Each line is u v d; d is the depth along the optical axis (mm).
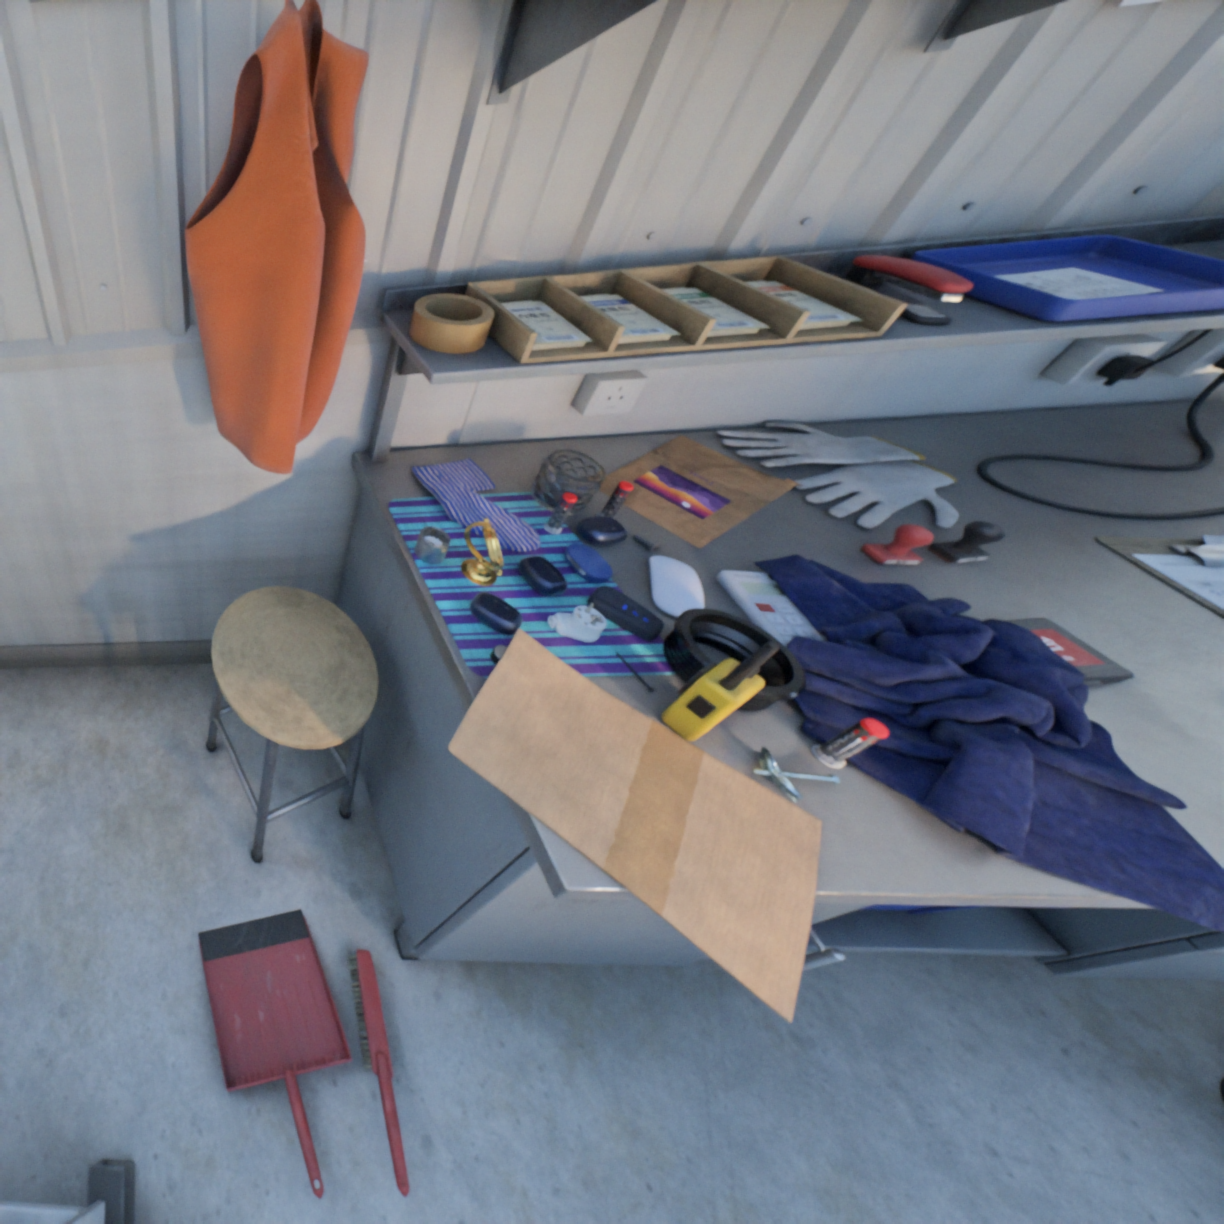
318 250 718
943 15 673
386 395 977
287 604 1108
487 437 1088
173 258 882
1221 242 786
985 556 768
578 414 1046
